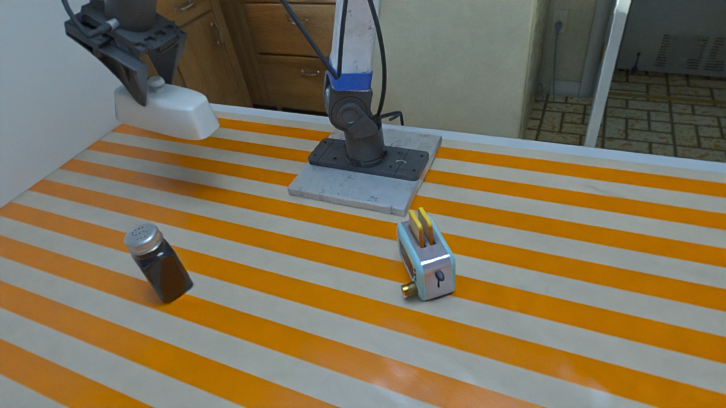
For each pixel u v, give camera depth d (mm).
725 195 629
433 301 552
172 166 850
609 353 477
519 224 633
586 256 577
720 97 2389
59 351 560
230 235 685
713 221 597
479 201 679
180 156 874
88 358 548
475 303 543
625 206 636
